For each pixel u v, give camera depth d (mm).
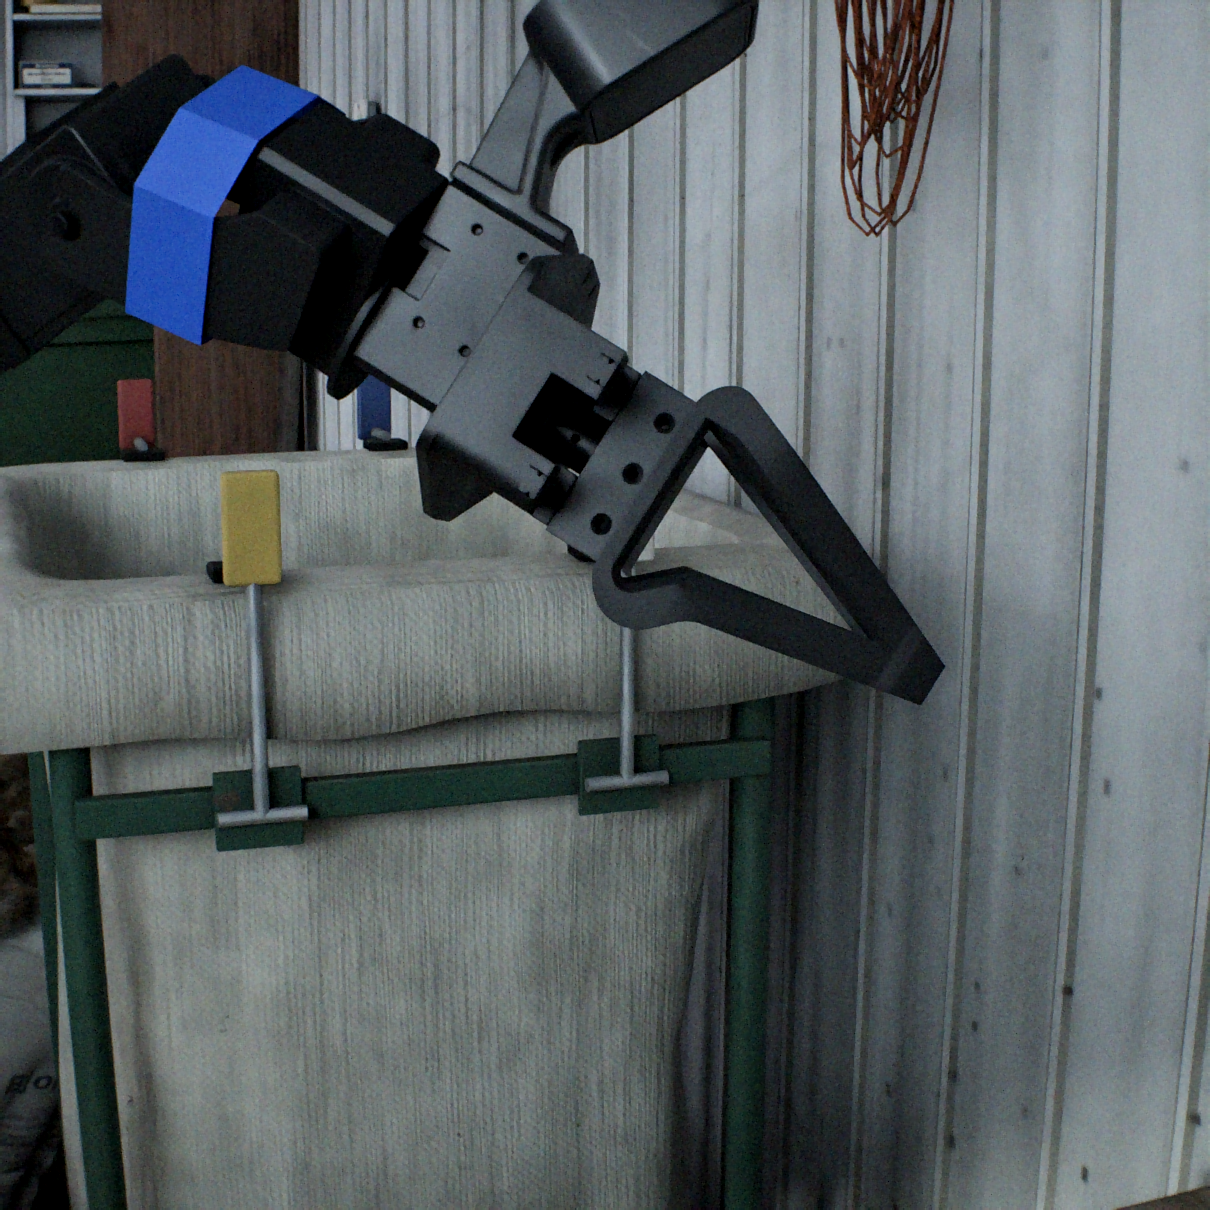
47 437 3431
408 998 1025
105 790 969
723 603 382
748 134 1360
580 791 971
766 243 1345
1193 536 895
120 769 960
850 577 388
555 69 398
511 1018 1051
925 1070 1194
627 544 378
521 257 406
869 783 1237
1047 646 1028
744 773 1008
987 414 1069
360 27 2590
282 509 1418
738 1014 1059
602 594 378
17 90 4832
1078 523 983
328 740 973
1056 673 1021
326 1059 1016
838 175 1228
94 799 894
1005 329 1045
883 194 1160
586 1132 1091
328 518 1428
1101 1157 1001
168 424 3107
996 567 1074
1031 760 1051
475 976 1041
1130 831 961
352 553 1436
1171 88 880
